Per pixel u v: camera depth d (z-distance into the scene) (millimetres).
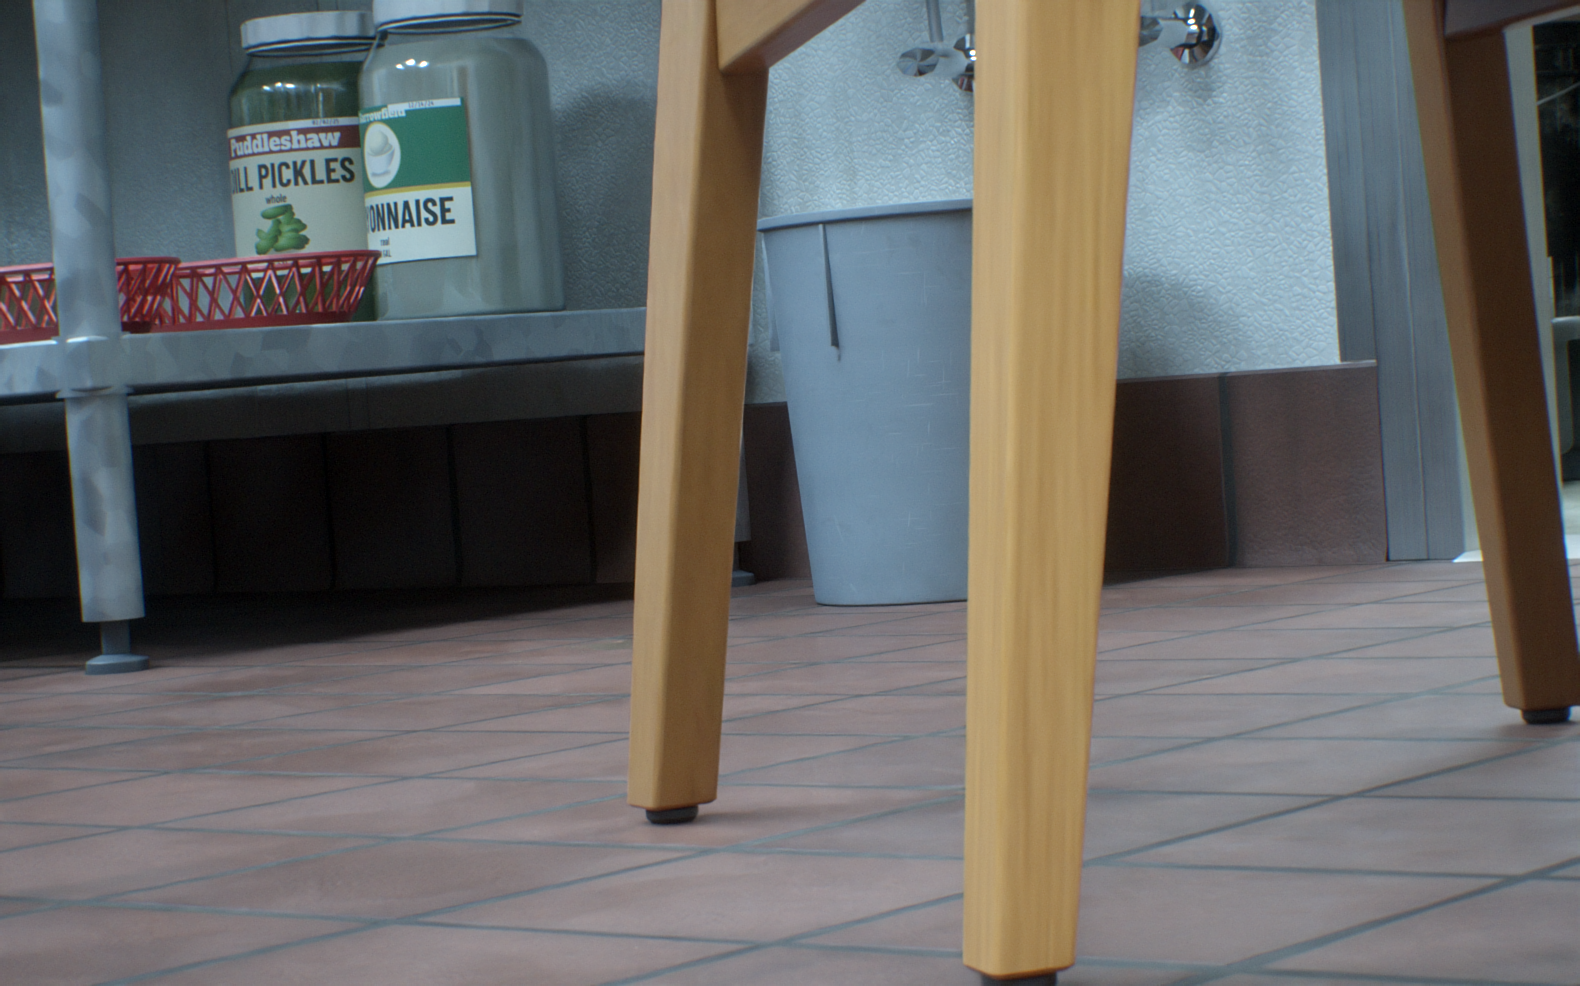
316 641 2608
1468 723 1531
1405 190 2581
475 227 2853
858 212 2505
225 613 3058
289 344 2543
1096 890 1141
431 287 2857
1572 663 1502
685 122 1370
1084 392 959
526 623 2642
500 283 2859
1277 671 1832
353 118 2961
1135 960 1006
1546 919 1021
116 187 3484
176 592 3453
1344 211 2626
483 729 1839
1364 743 1487
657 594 1384
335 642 2587
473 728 1848
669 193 1380
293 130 2955
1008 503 954
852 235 2514
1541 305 2665
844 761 1567
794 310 2563
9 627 3080
